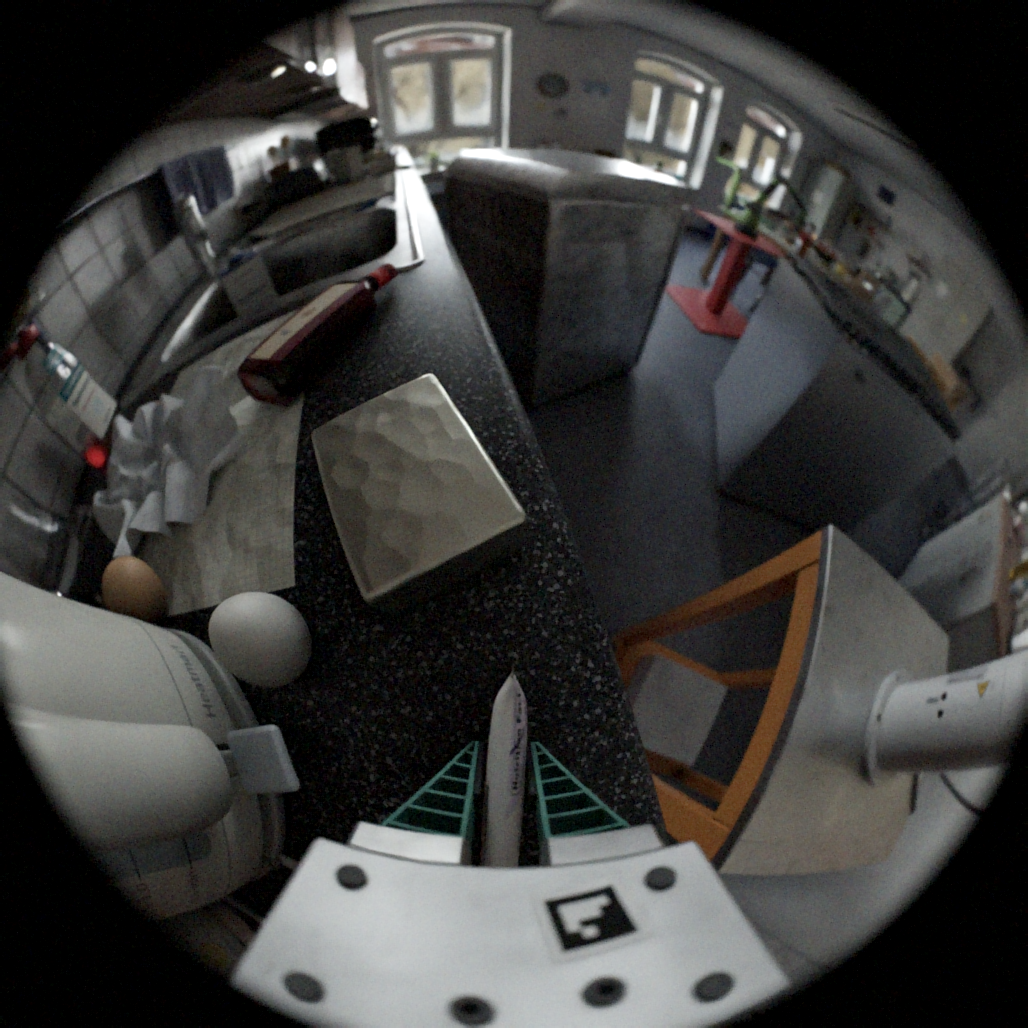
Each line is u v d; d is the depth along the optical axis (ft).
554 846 0.182
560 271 2.758
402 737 0.422
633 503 4.111
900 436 1.947
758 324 3.320
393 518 0.437
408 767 0.403
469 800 0.253
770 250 3.954
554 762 0.330
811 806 0.449
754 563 3.820
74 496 0.541
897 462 2.201
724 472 3.977
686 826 0.653
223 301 1.334
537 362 3.819
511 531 0.456
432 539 0.427
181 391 0.734
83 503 0.549
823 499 3.342
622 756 0.418
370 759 0.403
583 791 0.268
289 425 0.646
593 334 3.823
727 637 3.444
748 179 7.034
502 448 0.623
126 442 0.485
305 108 1.400
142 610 0.355
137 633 0.261
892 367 1.581
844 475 2.840
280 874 0.268
